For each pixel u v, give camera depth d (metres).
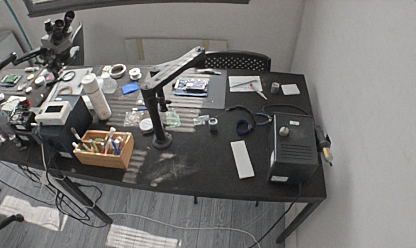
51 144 0.822
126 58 1.939
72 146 0.867
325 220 0.916
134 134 0.980
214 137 0.968
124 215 1.471
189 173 0.866
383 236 0.500
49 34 0.903
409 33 0.456
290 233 1.165
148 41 1.772
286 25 1.587
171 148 0.936
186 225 1.441
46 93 1.163
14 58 0.957
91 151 0.827
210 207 1.521
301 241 1.177
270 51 1.768
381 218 0.527
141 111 1.060
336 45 0.944
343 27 0.860
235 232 1.409
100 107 0.974
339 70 0.917
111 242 1.345
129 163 0.891
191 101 1.095
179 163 0.893
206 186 0.832
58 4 1.524
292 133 0.789
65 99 0.896
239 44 1.753
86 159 0.852
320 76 1.155
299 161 0.720
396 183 0.491
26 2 1.490
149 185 0.833
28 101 1.123
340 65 0.906
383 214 0.522
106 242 1.342
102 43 1.833
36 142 0.907
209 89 1.145
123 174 0.860
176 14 1.609
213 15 1.594
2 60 0.916
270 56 1.802
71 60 1.021
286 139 0.774
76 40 1.373
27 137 0.887
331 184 0.918
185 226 1.437
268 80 1.188
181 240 1.377
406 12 0.460
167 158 0.907
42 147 0.851
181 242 1.368
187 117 1.037
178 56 1.817
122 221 1.443
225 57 1.266
